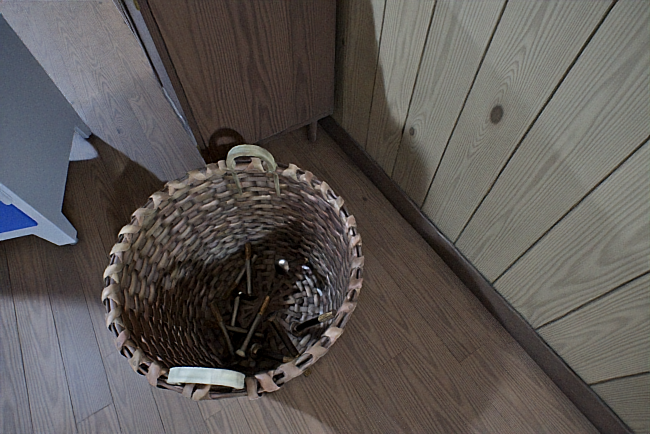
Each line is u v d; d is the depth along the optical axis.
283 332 0.787
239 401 0.817
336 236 0.801
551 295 0.720
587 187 0.551
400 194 1.037
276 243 0.999
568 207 0.595
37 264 1.013
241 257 1.004
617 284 0.585
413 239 1.042
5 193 0.823
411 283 0.968
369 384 0.833
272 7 0.770
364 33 0.847
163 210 0.763
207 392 0.537
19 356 0.878
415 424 0.788
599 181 0.531
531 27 0.513
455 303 0.936
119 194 1.145
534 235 0.685
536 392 0.821
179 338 0.817
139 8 0.638
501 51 0.568
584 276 0.631
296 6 0.799
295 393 0.825
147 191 1.151
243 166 0.774
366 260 1.008
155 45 0.700
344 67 0.997
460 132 0.728
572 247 0.624
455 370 0.848
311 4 0.815
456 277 0.976
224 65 0.808
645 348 0.597
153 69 1.073
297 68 0.927
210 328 0.869
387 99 0.891
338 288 0.867
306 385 0.834
